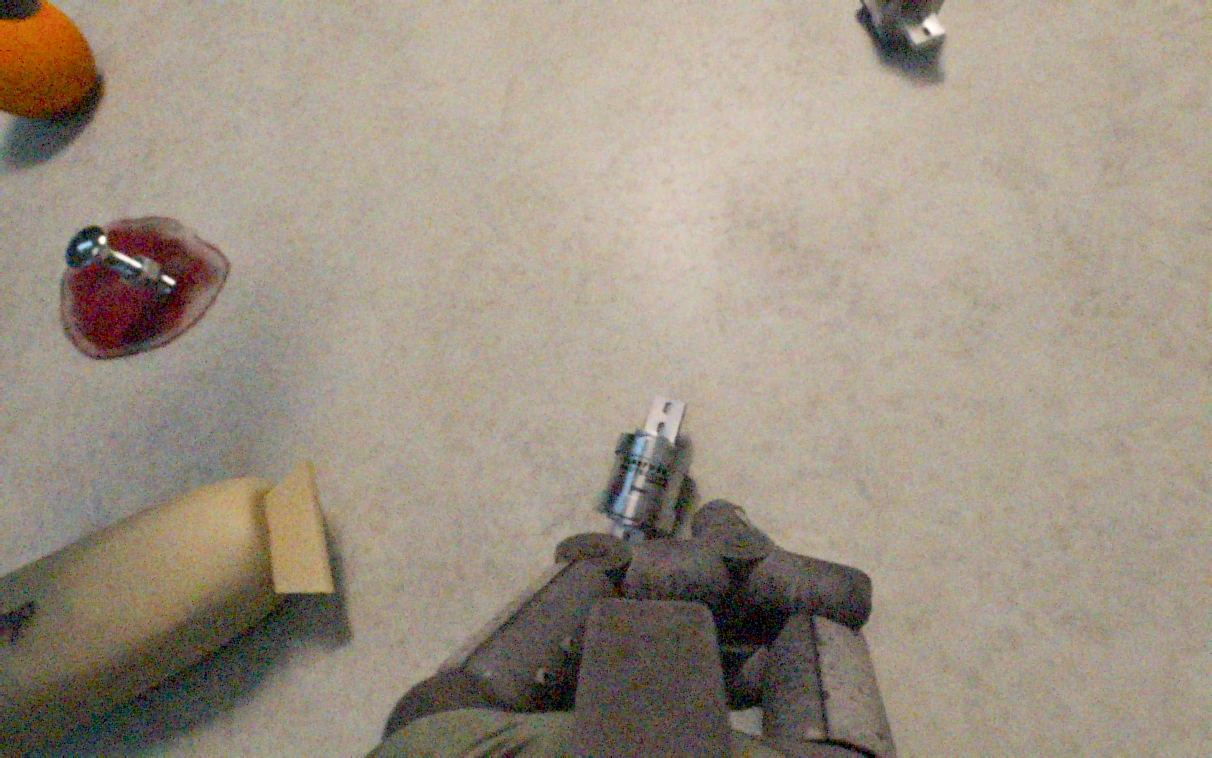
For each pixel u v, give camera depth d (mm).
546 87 326
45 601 236
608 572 130
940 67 271
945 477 220
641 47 318
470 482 266
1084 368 220
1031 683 196
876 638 210
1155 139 238
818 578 132
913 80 273
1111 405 214
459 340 290
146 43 433
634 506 216
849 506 225
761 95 290
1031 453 216
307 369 308
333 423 294
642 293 274
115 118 414
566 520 251
